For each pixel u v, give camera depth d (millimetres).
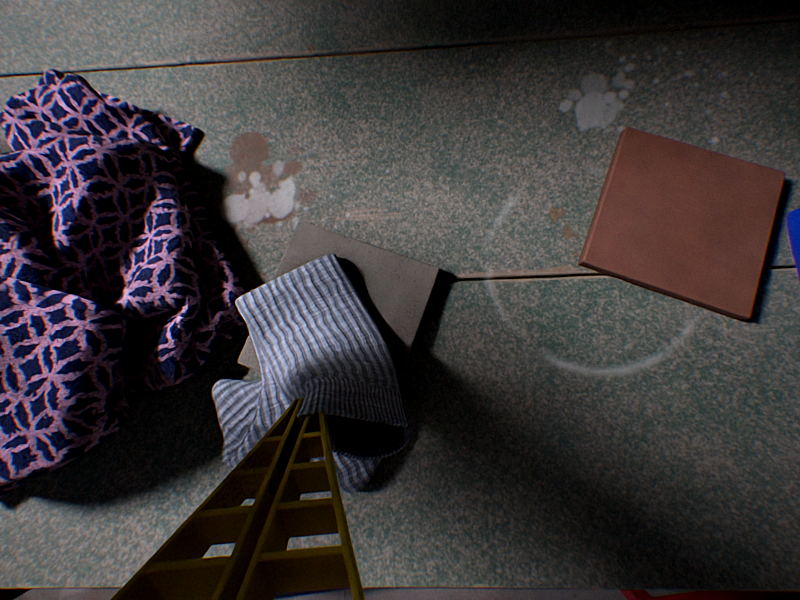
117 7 304
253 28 293
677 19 273
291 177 266
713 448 218
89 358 195
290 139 272
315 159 268
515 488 219
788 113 254
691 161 241
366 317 226
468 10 285
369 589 1012
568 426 224
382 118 271
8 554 229
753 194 235
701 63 265
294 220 259
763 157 249
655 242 232
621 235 234
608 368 229
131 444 237
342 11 291
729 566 206
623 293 237
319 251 244
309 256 244
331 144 270
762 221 231
